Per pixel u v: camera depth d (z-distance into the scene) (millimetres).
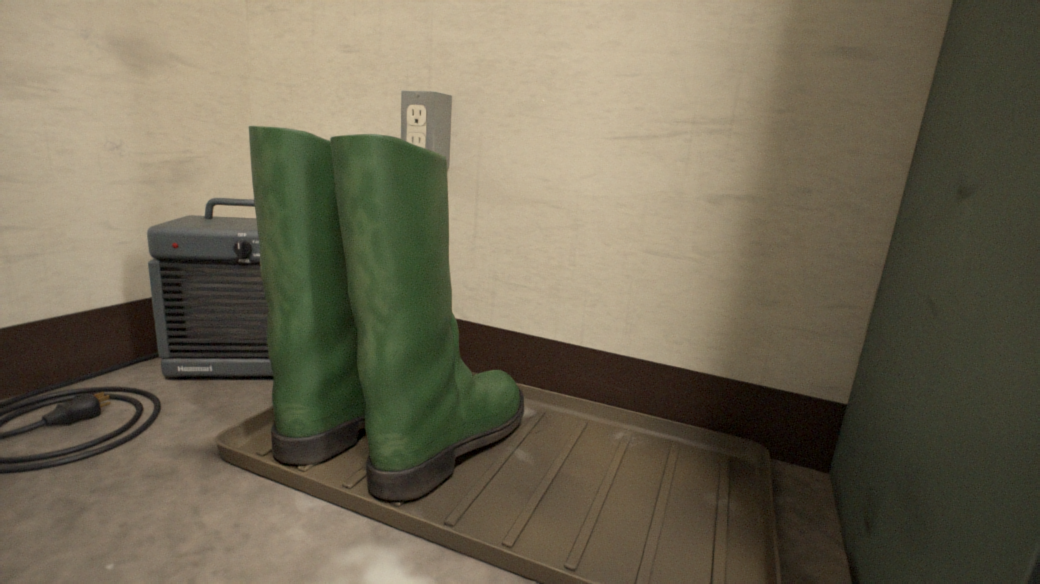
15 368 716
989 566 279
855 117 596
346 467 615
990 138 382
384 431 535
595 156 729
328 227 549
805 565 521
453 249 858
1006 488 277
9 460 576
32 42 674
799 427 689
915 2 552
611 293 762
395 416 532
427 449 565
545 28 720
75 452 608
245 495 560
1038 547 243
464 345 884
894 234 592
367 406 544
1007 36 385
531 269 807
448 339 583
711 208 681
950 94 490
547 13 714
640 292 743
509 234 810
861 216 614
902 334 497
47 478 561
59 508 519
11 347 708
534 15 722
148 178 834
